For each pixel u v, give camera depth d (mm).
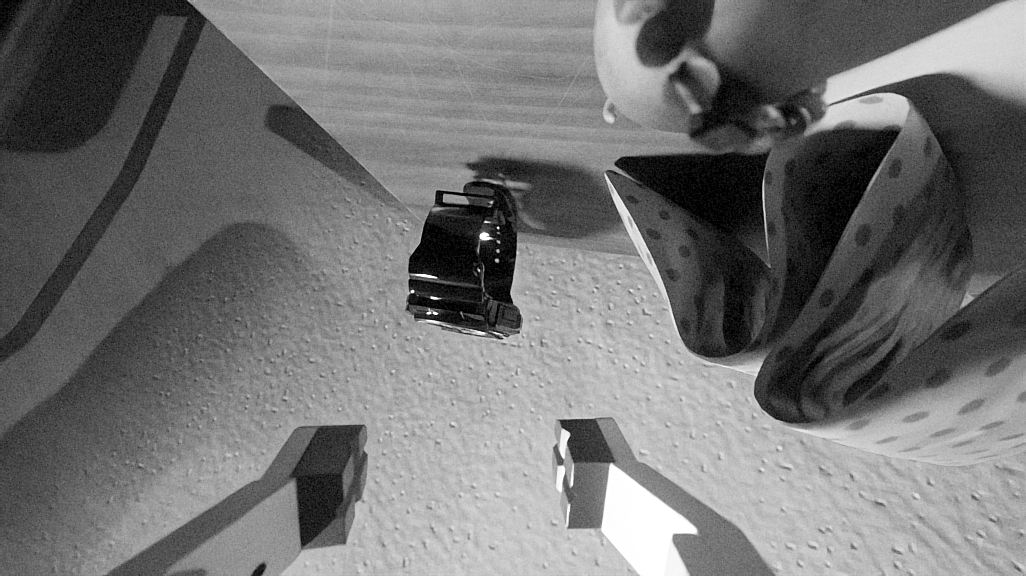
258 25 111
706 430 235
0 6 438
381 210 309
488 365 264
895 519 212
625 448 89
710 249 129
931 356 76
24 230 355
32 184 368
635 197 133
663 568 77
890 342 117
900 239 96
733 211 166
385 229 304
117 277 328
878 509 214
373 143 163
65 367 313
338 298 295
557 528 233
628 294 263
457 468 250
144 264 328
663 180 151
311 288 300
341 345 284
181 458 280
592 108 118
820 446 225
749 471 226
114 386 302
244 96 362
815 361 103
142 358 305
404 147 161
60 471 290
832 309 93
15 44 242
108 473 285
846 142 111
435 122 139
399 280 291
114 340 313
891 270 98
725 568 64
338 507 81
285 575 249
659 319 255
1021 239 154
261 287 307
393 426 263
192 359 299
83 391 305
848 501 217
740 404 236
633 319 258
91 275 332
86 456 291
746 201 156
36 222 355
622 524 84
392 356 276
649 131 124
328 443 86
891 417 84
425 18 97
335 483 79
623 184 136
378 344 280
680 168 141
